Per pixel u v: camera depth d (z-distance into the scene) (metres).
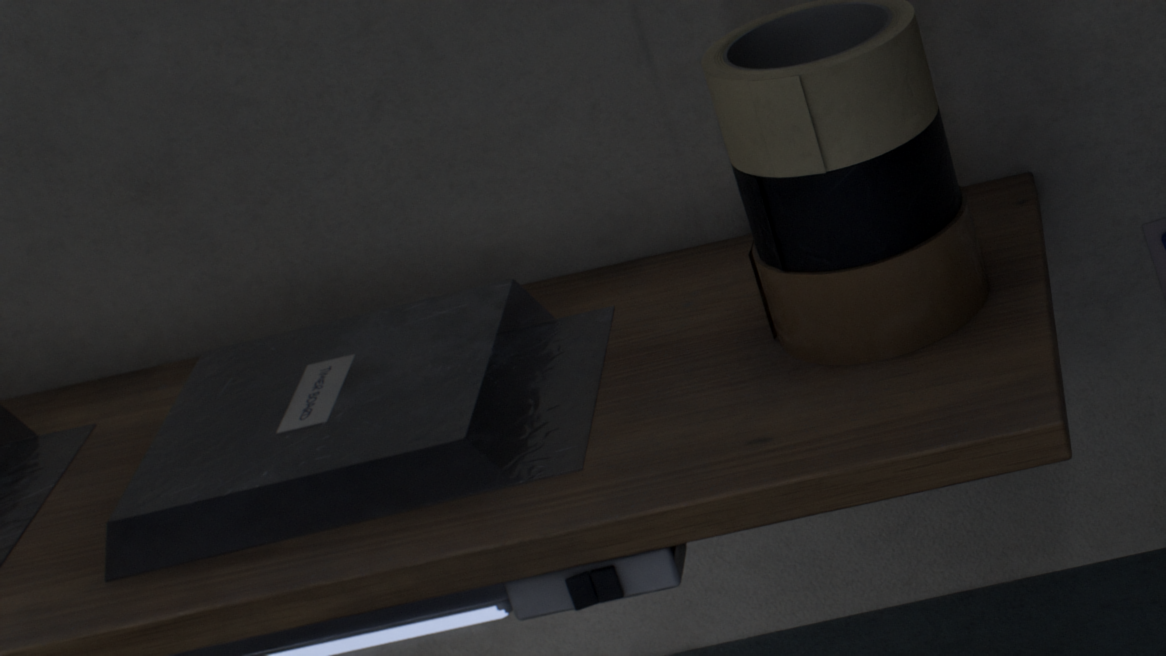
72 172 1.186
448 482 1.033
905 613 1.329
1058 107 1.202
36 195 1.190
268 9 1.156
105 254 1.206
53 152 1.181
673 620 1.322
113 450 1.144
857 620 1.329
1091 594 1.330
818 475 0.967
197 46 1.162
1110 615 1.337
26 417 1.206
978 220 1.170
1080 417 1.281
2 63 1.159
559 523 0.976
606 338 1.134
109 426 1.172
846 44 1.078
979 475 0.971
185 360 1.230
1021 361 1.019
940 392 1.009
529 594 0.990
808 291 1.040
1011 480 1.295
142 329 1.226
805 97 0.997
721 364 1.083
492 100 1.183
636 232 1.218
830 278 1.033
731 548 1.303
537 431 1.060
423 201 1.204
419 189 1.201
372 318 1.150
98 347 1.229
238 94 1.173
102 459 1.137
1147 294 1.251
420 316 1.139
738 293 1.153
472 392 1.045
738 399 1.045
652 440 1.027
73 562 1.042
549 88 1.182
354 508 1.026
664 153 1.200
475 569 0.976
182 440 1.133
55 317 1.220
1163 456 1.294
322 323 1.158
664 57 1.178
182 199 1.196
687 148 1.200
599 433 1.045
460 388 1.052
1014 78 1.194
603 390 1.085
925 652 1.341
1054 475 1.295
